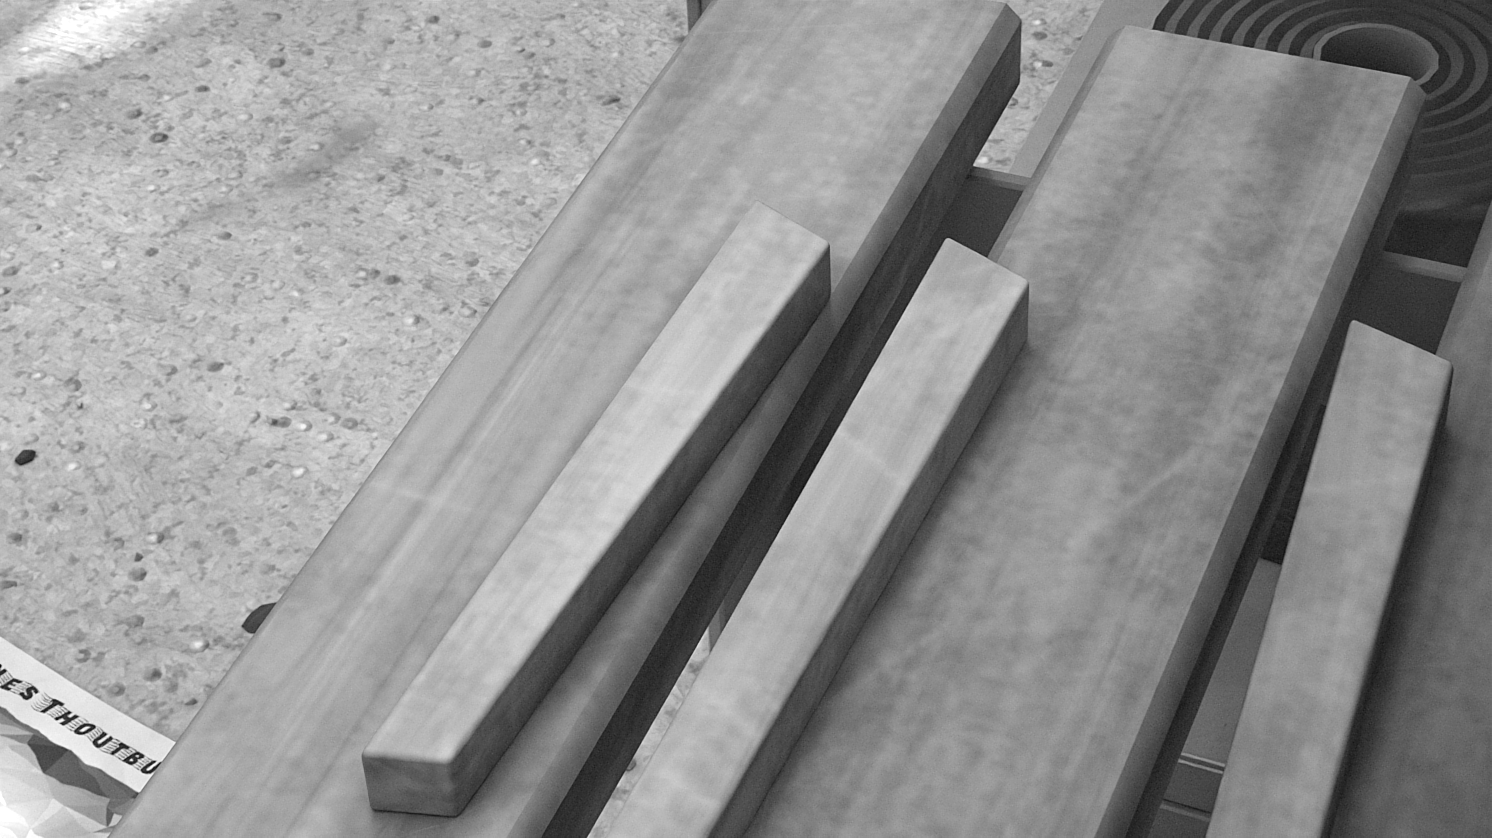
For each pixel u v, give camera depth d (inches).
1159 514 17.15
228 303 54.08
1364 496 16.44
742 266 18.53
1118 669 16.26
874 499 16.80
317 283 54.28
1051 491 17.39
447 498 17.84
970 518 17.28
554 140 57.24
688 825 15.10
